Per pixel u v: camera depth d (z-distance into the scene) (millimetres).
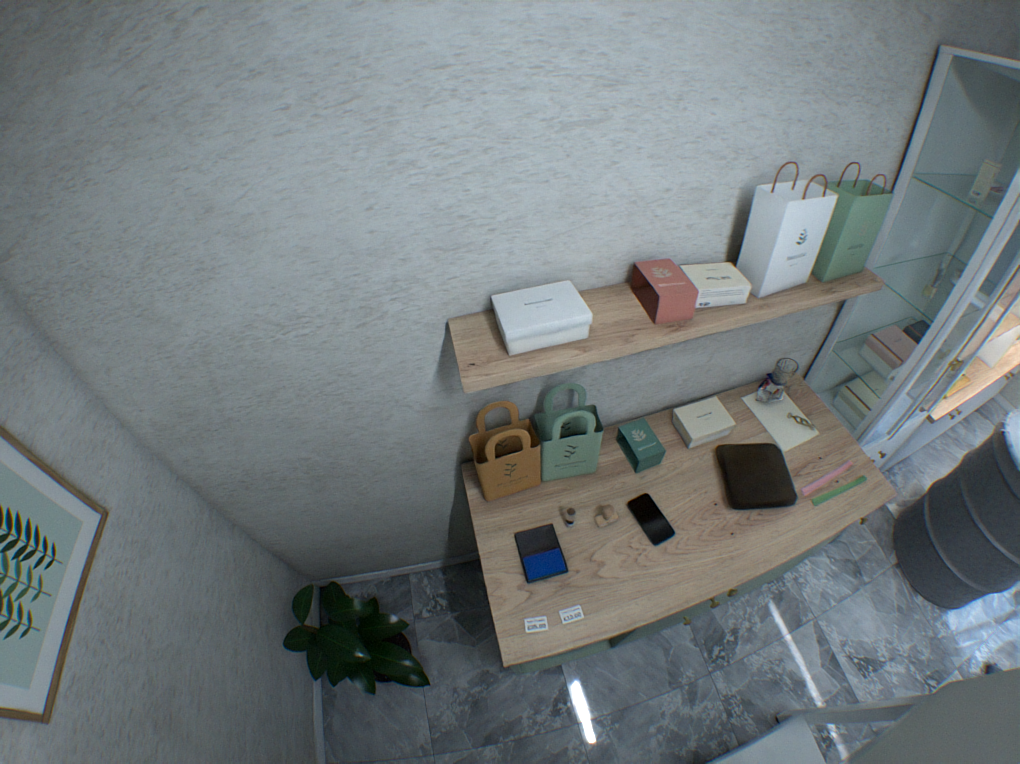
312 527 1370
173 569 895
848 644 1206
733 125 682
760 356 1242
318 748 1177
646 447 1112
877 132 721
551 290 803
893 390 985
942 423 1506
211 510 1164
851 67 602
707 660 1335
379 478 1228
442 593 1721
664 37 553
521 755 1180
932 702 468
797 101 655
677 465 1128
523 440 968
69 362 700
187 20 397
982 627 1012
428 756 1198
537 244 799
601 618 852
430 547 1659
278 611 1358
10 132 385
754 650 1315
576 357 748
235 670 974
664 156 712
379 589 1753
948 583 1097
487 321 851
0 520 440
